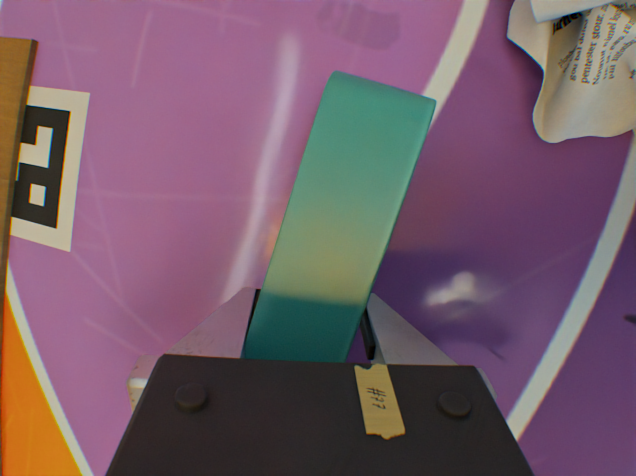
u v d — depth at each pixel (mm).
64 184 198
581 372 164
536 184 159
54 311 209
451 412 72
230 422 69
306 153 112
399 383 81
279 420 70
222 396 75
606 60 126
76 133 194
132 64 184
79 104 192
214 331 123
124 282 198
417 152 107
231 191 183
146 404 71
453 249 168
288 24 169
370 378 81
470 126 161
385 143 108
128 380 97
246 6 172
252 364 83
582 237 158
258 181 180
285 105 174
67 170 197
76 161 195
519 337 167
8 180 200
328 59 168
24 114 198
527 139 158
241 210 183
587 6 118
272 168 178
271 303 119
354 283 114
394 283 174
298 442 66
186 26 177
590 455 167
